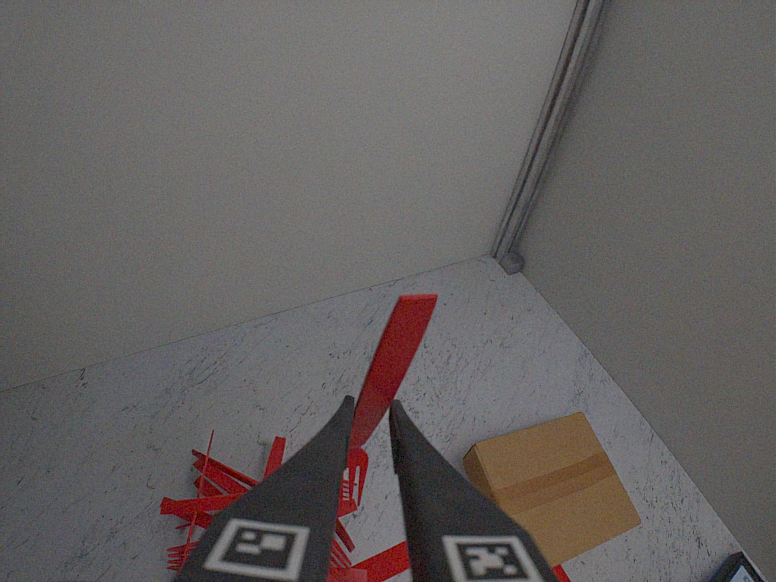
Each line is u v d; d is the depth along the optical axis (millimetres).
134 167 363
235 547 66
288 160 438
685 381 472
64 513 381
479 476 437
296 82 379
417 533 82
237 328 583
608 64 456
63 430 445
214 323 565
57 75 274
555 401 553
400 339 137
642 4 385
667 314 479
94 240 394
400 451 132
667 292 472
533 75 494
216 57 329
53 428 444
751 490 399
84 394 482
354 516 429
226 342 565
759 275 359
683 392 477
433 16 385
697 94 368
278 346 570
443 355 589
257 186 444
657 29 381
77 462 422
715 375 430
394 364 150
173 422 476
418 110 464
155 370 521
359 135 455
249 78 356
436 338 609
